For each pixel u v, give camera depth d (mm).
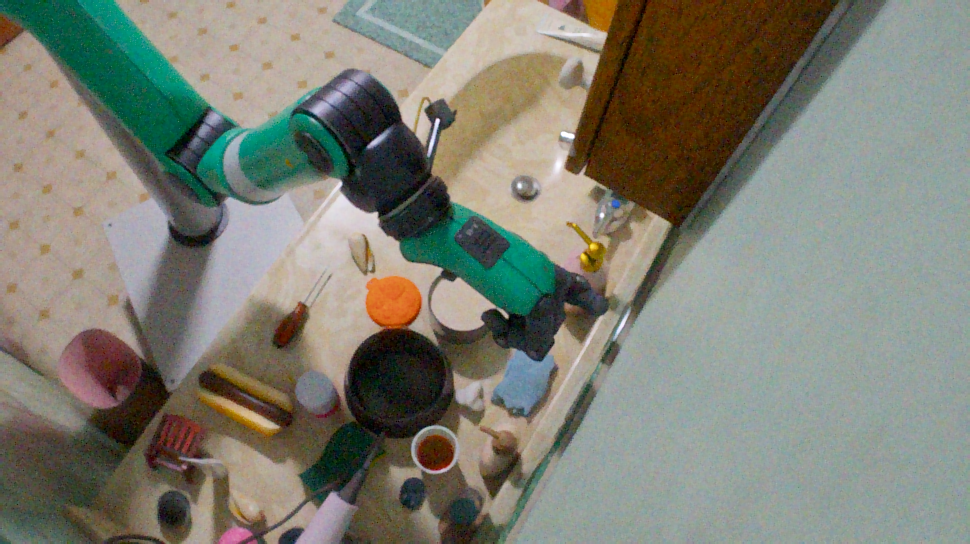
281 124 548
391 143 505
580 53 1228
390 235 539
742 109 473
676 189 591
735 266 307
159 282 1543
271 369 945
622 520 242
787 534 115
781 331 187
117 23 668
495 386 961
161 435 893
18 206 1916
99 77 674
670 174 579
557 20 1249
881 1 281
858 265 155
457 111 1199
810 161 266
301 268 1012
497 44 1222
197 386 884
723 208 458
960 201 117
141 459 876
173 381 1449
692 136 525
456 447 864
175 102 728
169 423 863
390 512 878
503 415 944
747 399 183
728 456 172
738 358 216
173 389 1442
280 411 877
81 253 1871
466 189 1231
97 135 2040
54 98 2088
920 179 142
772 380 172
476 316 942
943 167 133
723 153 521
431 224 533
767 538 122
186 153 752
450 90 1170
